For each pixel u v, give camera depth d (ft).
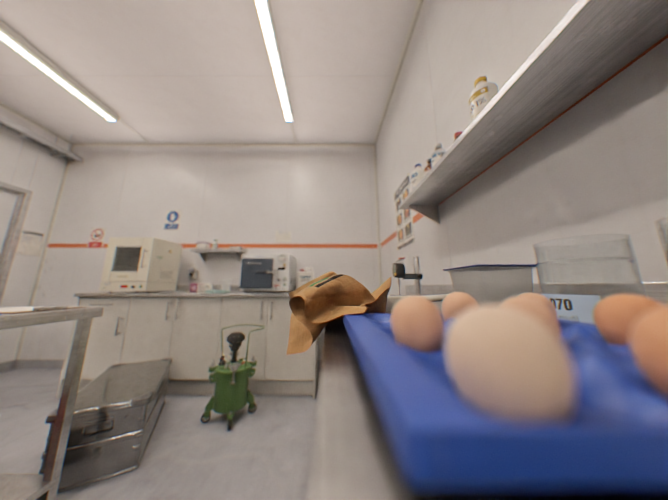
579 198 1.928
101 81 7.177
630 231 1.602
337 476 0.272
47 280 9.072
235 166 10.094
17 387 6.997
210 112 8.454
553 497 0.245
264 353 6.559
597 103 1.800
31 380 7.514
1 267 8.158
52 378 7.679
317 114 8.544
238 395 5.287
